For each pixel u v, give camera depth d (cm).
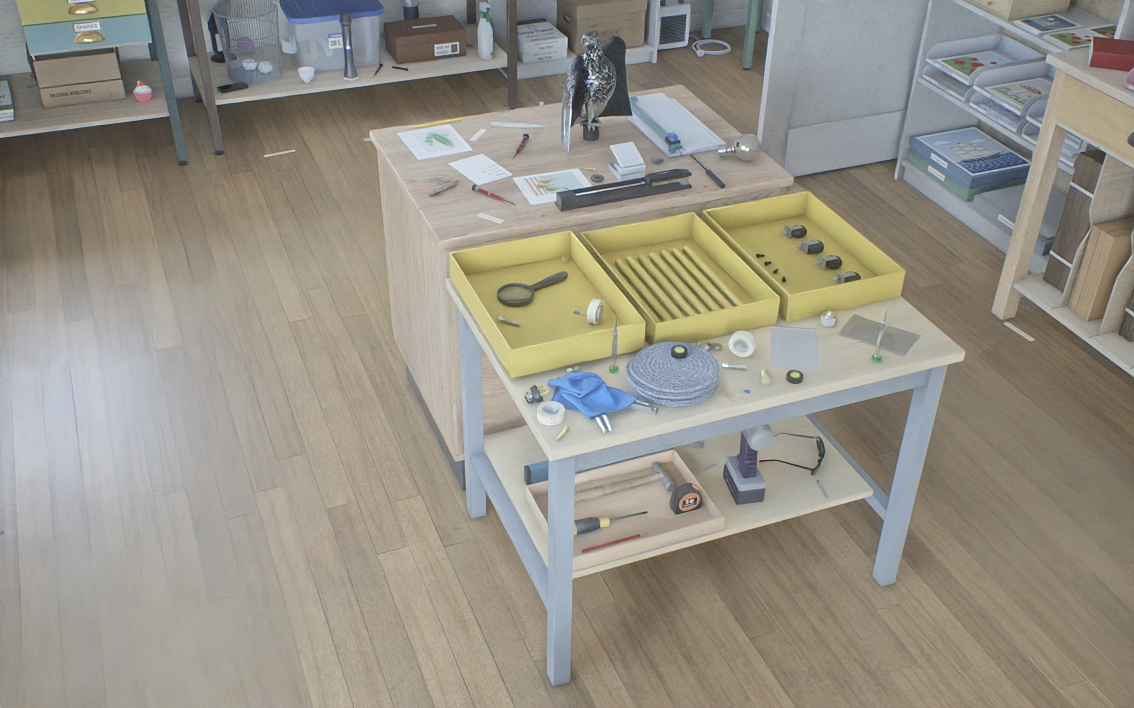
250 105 534.7
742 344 260.0
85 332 387.0
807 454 305.0
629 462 295.6
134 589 296.3
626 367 246.9
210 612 290.5
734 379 249.5
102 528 313.6
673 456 300.1
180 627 286.5
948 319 401.4
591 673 276.9
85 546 308.2
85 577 299.4
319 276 417.3
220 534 312.3
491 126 330.9
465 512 320.4
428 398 334.6
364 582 299.1
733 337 254.3
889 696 273.3
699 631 287.8
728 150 315.0
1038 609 295.9
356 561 305.0
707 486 294.3
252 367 372.7
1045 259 417.0
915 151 472.2
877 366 254.2
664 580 301.3
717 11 618.9
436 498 324.7
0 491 324.8
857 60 465.4
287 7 504.3
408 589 297.4
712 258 289.0
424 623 288.5
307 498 324.0
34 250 428.5
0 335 384.9
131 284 411.1
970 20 454.1
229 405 356.9
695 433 246.2
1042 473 337.7
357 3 511.2
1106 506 327.1
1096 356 385.2
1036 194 374.3
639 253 290.7
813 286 279.5
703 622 290.2
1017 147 466.2
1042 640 287.9
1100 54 343.0
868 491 294.0
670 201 297.8
